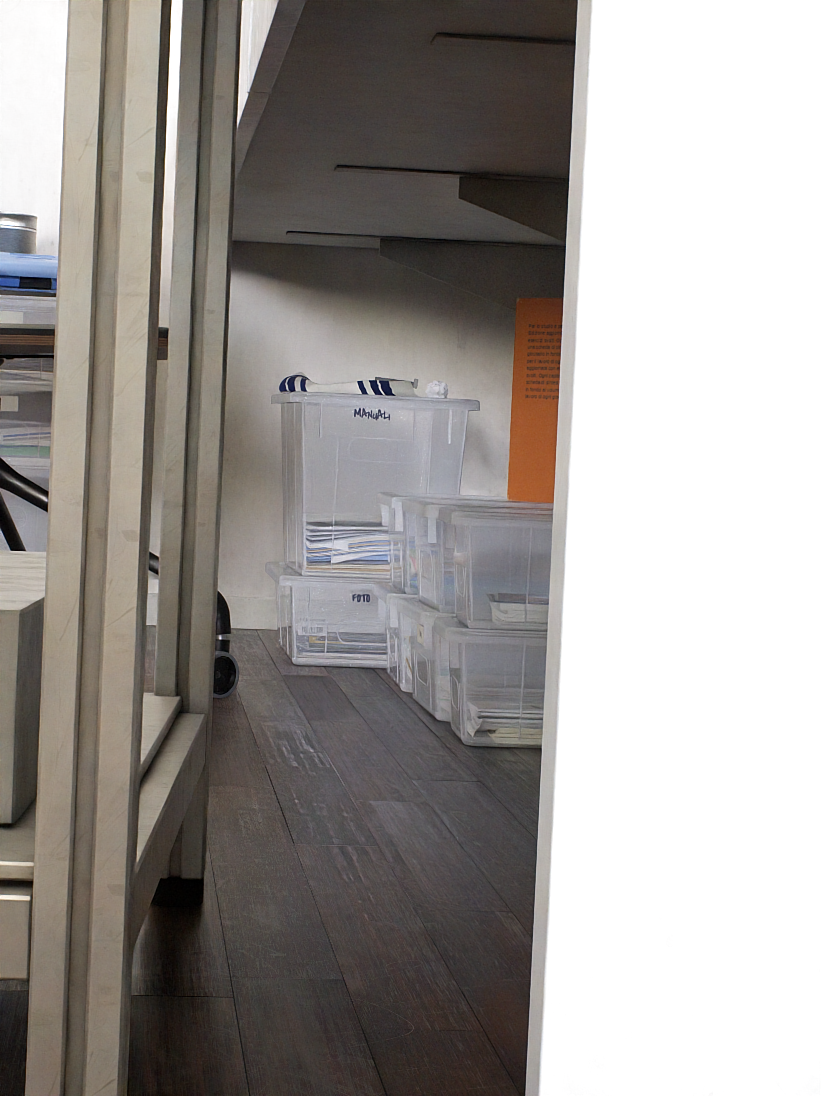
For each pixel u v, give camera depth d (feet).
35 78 13.293
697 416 2.385
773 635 2.404
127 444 3.284
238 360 13.490
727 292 2.383
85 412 3.281
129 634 3.296
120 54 3.284
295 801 7.265
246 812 7.015
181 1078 4.109
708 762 2.403
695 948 2.410
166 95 3.363
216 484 5.525
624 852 2.398
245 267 13.470
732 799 2.407
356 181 10.039
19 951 3.316
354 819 6.974
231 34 5.482
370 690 10.553
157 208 3.289
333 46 6.588
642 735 2.394
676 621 2.392
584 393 2.371
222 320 5.510
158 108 3.268
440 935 5.396
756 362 2.389
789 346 2.392
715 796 2.405
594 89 2.358
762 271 2.385
